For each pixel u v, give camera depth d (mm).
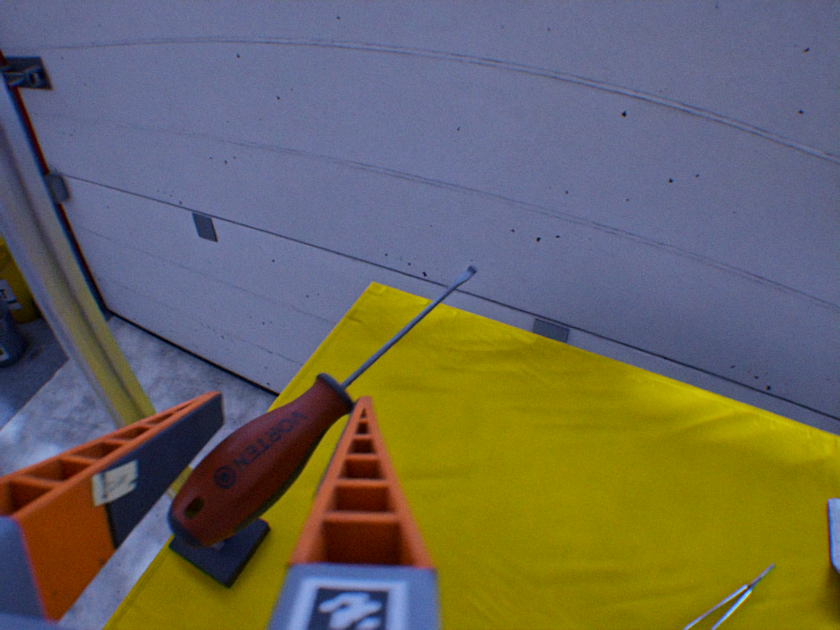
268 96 831
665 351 806
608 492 406
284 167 924
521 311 900
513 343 524
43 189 164
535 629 330
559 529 385
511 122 682
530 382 489
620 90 582
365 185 870
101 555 99
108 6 833
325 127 825
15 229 158
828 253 567
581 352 515
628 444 437
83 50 947
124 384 237
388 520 90
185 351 1649
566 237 761
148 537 1200
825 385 685
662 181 634
